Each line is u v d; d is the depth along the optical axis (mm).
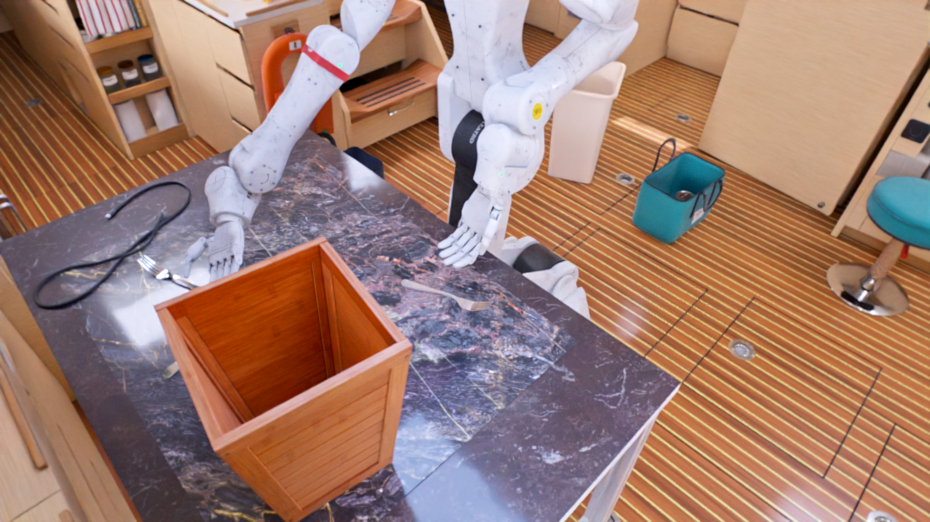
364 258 1245
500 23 1020
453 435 934
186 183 1445
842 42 2346
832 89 2452
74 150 3015
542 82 972
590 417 966
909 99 2609
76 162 2932
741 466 1757
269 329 840
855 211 2472
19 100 3418
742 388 1971
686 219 2445
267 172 1185
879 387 1982
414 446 918
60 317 1108
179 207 1371
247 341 826
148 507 839
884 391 1969
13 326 1622
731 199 2789
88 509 1058
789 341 2130
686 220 2453
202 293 740
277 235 1297
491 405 977
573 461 906
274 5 2115
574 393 1001
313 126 2469
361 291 745
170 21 2516
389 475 881
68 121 3239
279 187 1433
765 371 2026
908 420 1885
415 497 859
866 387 1981
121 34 2628
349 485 854
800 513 1650
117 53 2786
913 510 1659
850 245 2548
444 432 937
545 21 4271
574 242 2529
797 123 2633
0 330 1366
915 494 1695
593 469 897
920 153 2245
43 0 2750
